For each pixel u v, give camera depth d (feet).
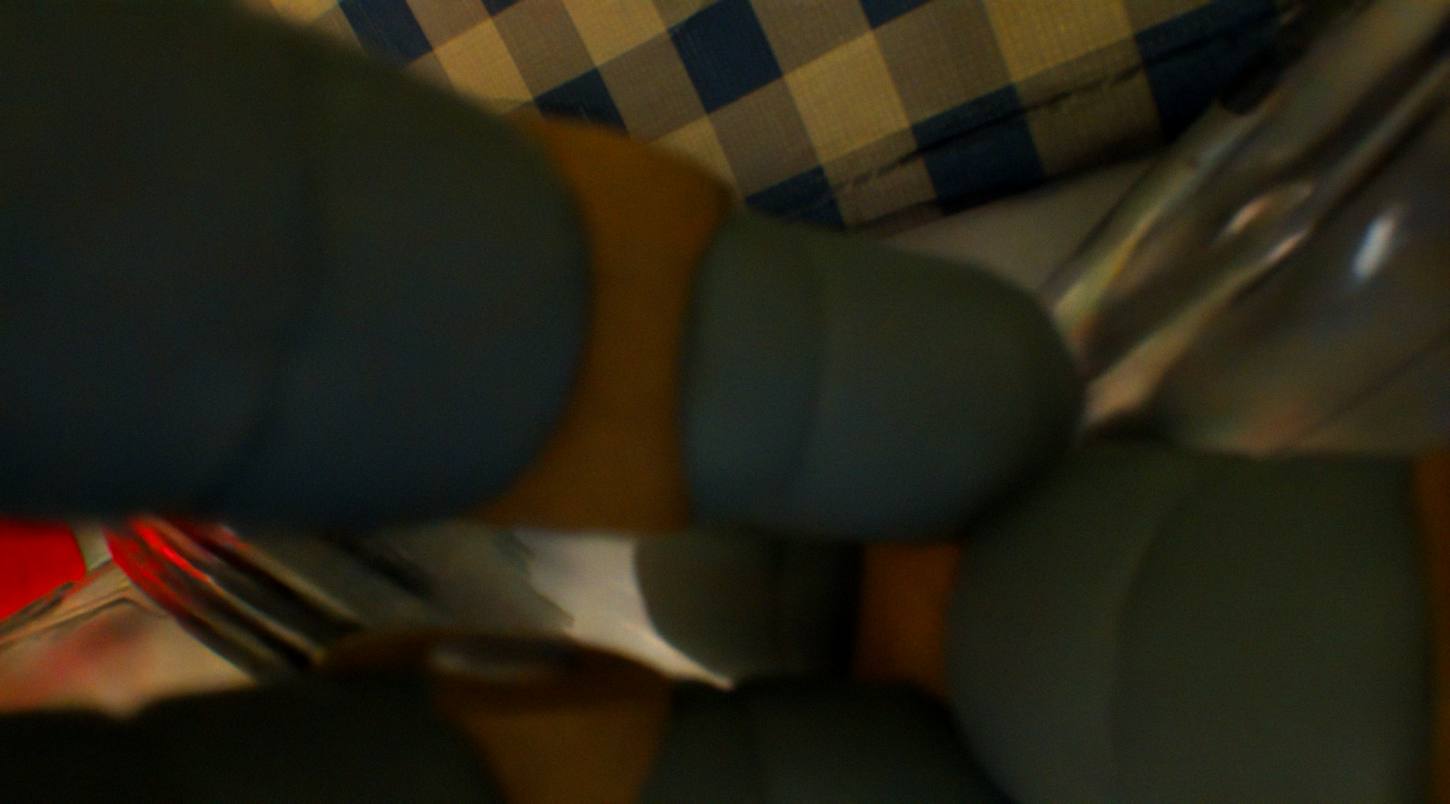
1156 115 0.328
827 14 0.363
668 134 0.412
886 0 0.351
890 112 0.367
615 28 0.405
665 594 0.192
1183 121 0.325
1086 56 0.330
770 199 0.403
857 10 0.357
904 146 0.369
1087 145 0.341
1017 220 0.369
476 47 0.440
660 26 0.395
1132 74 0.326
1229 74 0.314
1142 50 0.322
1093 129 0.338
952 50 0.348
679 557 0.189
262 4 0.485
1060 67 0.335
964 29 0.343
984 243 0.378
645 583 0.198
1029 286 0.377
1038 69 0.338
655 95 0.408
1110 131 0.336
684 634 0.191
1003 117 0.349
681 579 0.188
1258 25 0.305
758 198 0.405
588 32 0.411
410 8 0.447
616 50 0.408
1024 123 0.347
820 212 0.396
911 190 0.375
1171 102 0.324
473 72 0.446
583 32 0.412
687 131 0.407
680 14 0.389
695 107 0.402
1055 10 0.328
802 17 0.367
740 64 0.386
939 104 0.357
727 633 0.181
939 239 0.386
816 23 0.366
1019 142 0.351
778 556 0.173
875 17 0.355
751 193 0.406
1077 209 0.358
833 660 0.165
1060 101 0.339
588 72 0.418
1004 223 0.372
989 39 0.341
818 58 0.370
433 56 0.452
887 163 0.375
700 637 0.188
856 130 0.375
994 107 0.349
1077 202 0.357
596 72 0.417
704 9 0.384
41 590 0.682
